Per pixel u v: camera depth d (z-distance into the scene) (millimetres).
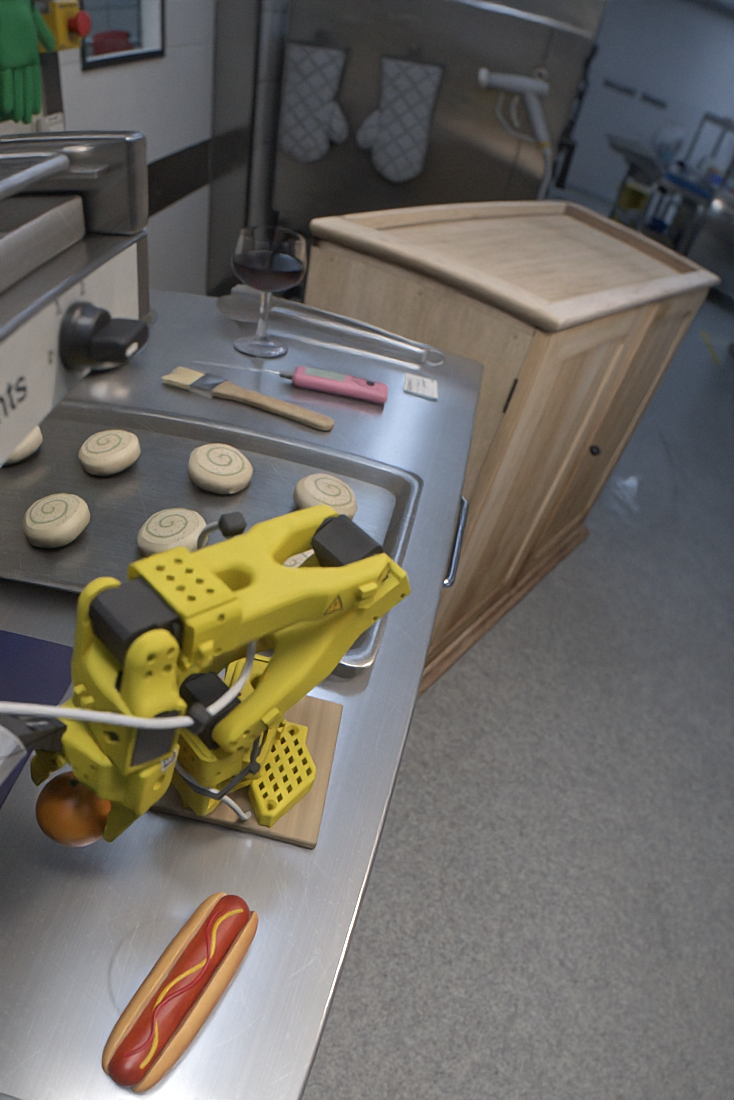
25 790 513
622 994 1384
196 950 448
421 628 547
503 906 1436
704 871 1452
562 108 624
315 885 490
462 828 1481
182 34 595
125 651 279
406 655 539
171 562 278
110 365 642
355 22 587
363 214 673
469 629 1563
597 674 1592
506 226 768
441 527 582
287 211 1199
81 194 173
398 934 1426
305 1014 469
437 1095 1347
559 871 1454
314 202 1145
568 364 741
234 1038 466
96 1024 471
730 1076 1333
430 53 612
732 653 1631
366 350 680
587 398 911
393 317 749
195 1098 458
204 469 566
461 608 1399
